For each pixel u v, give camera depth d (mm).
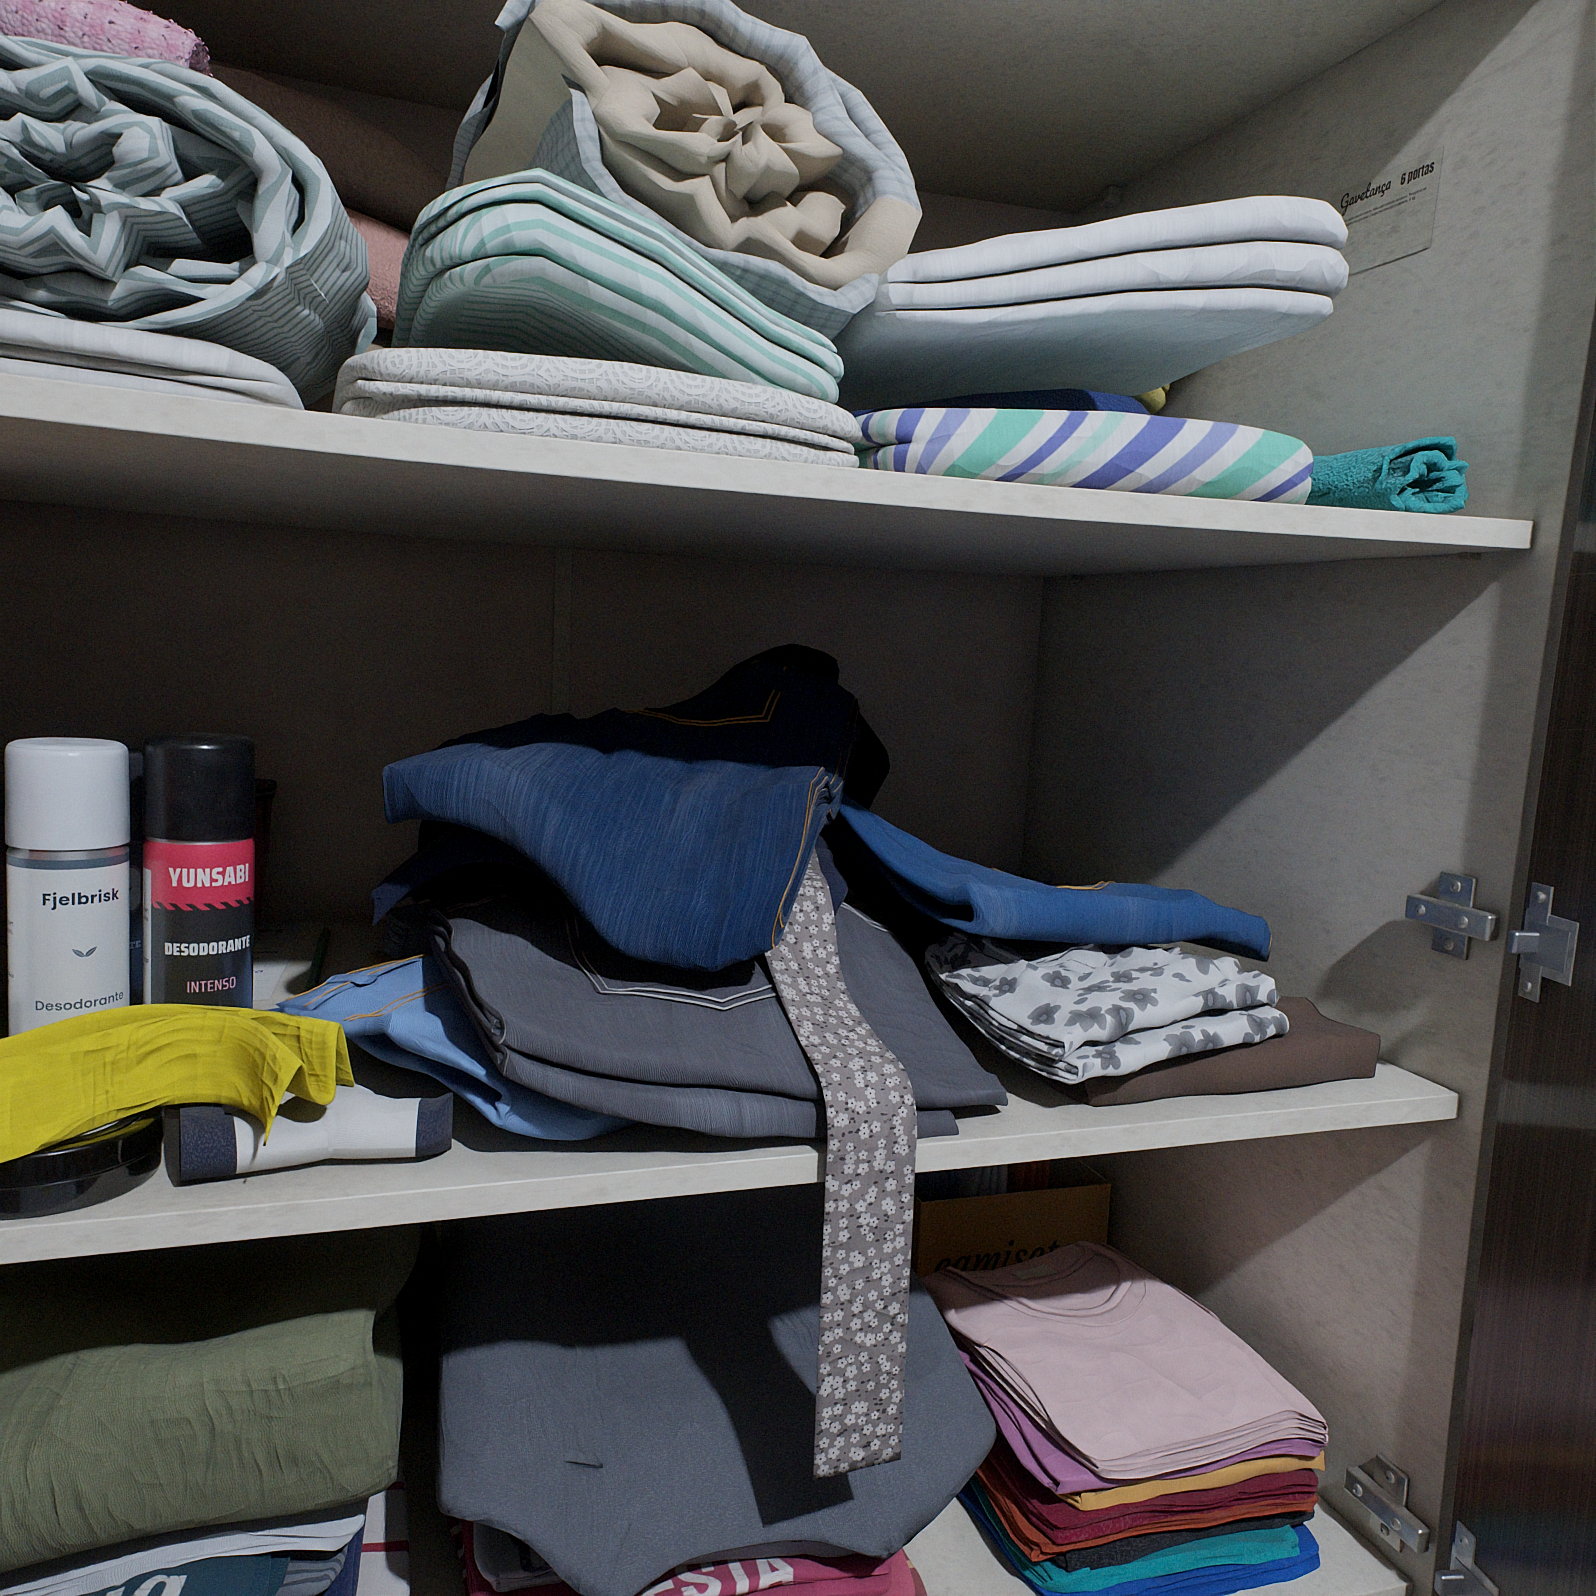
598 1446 691
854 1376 631
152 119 466
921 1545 784
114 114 477
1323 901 846
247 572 975
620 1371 748
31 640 937
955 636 1170
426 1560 753
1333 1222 839
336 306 591
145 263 500
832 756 804
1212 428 641
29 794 572
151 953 612
